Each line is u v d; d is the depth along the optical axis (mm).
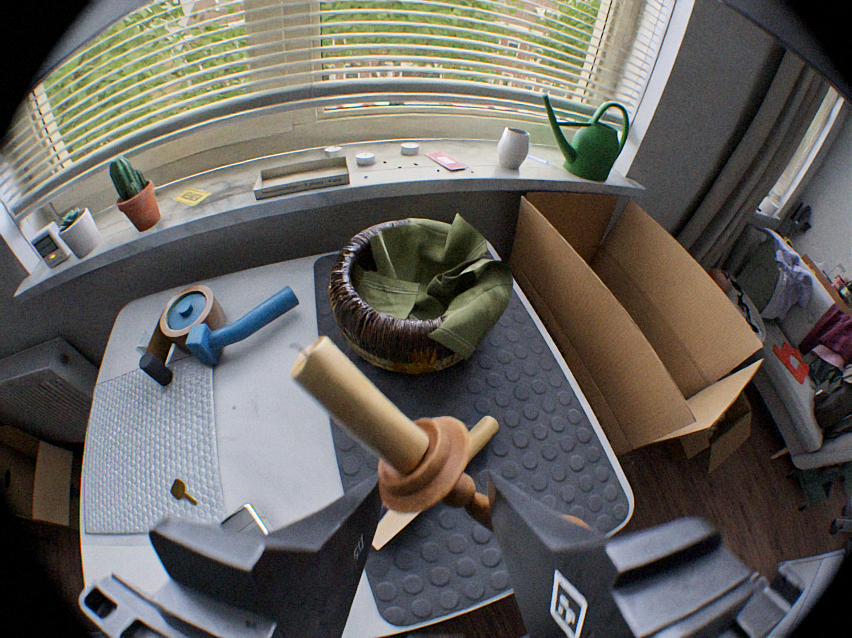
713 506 839
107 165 280
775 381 900
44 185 204
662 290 586
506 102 498
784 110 411
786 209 1359
